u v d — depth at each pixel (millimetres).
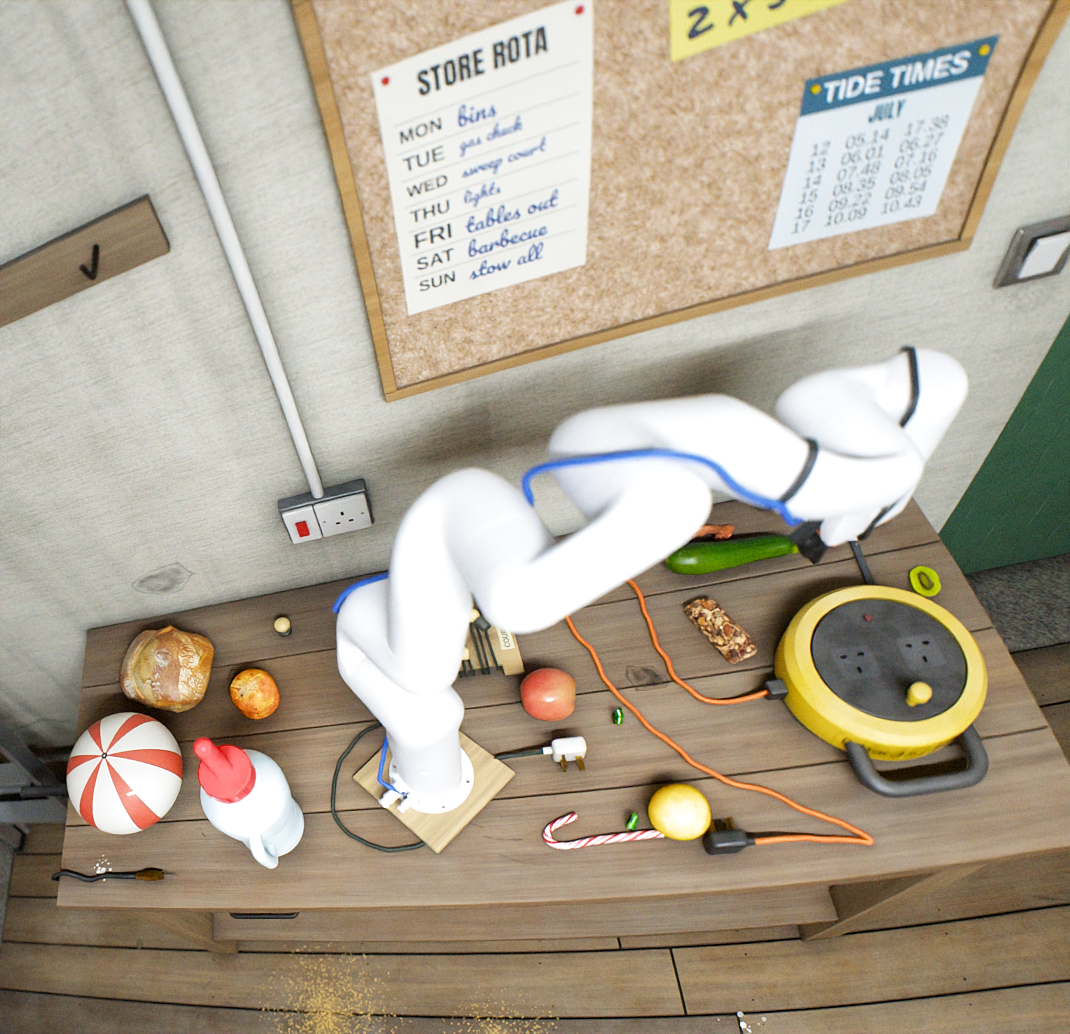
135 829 1140
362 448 1036
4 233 814
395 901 970
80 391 1008
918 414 487
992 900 1062
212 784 917
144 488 1167
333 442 1033
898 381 495
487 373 877
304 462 1048
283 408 969
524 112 621
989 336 696
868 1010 1104
